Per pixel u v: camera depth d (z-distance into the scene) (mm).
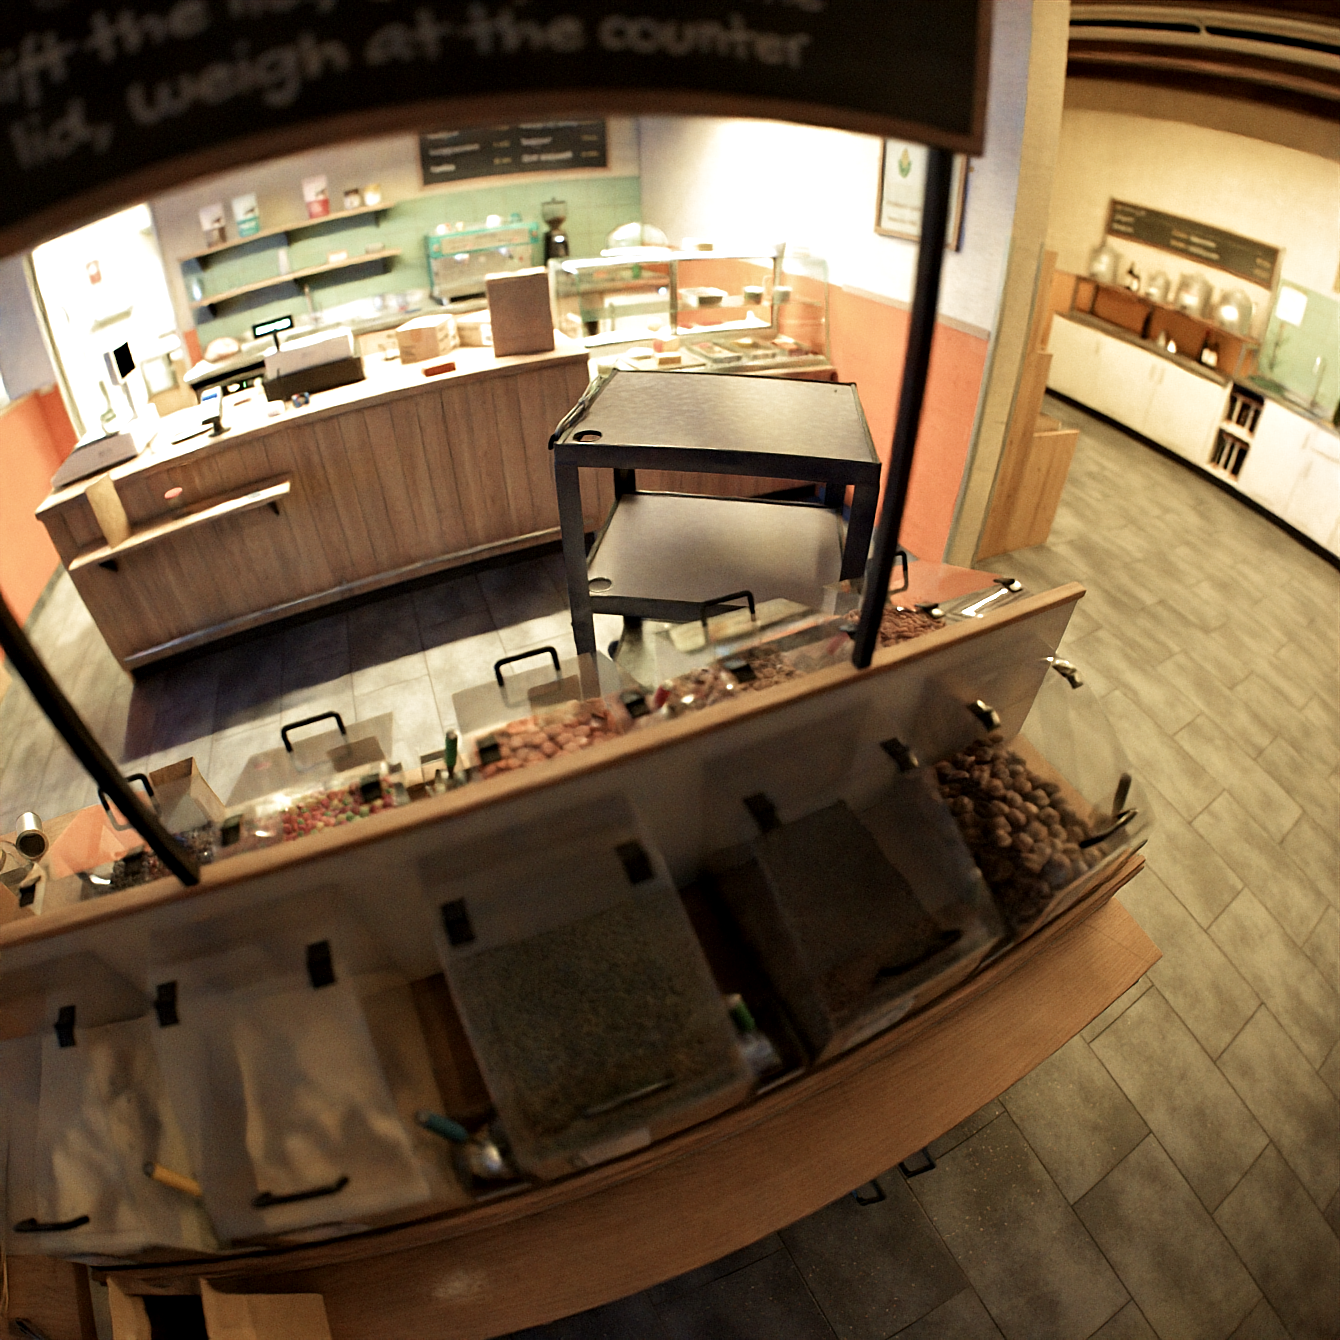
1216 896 1554
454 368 2273
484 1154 545
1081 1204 1012
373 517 2464
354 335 3386
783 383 1623
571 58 255
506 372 2301
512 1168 578
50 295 2731
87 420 3341
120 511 1867
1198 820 1771
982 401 2145
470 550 2693
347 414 2164
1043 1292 878
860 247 2393
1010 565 2903
